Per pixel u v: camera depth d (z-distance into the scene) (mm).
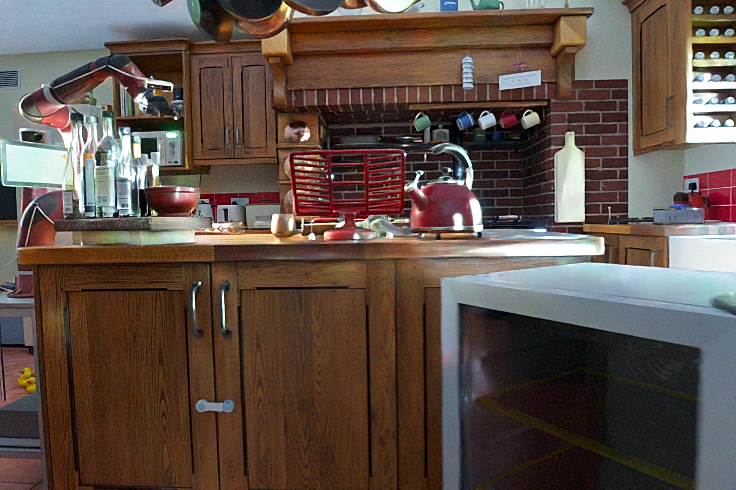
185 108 3639
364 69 3201
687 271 912
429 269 1262
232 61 3703
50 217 1695
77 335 1330
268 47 3030
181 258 1259
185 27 3707
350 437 1305
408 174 3919
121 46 3618
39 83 4130
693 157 3038
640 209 3167
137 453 1339
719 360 514
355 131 3927
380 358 1280
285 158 3437
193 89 3729
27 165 1708
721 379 512
